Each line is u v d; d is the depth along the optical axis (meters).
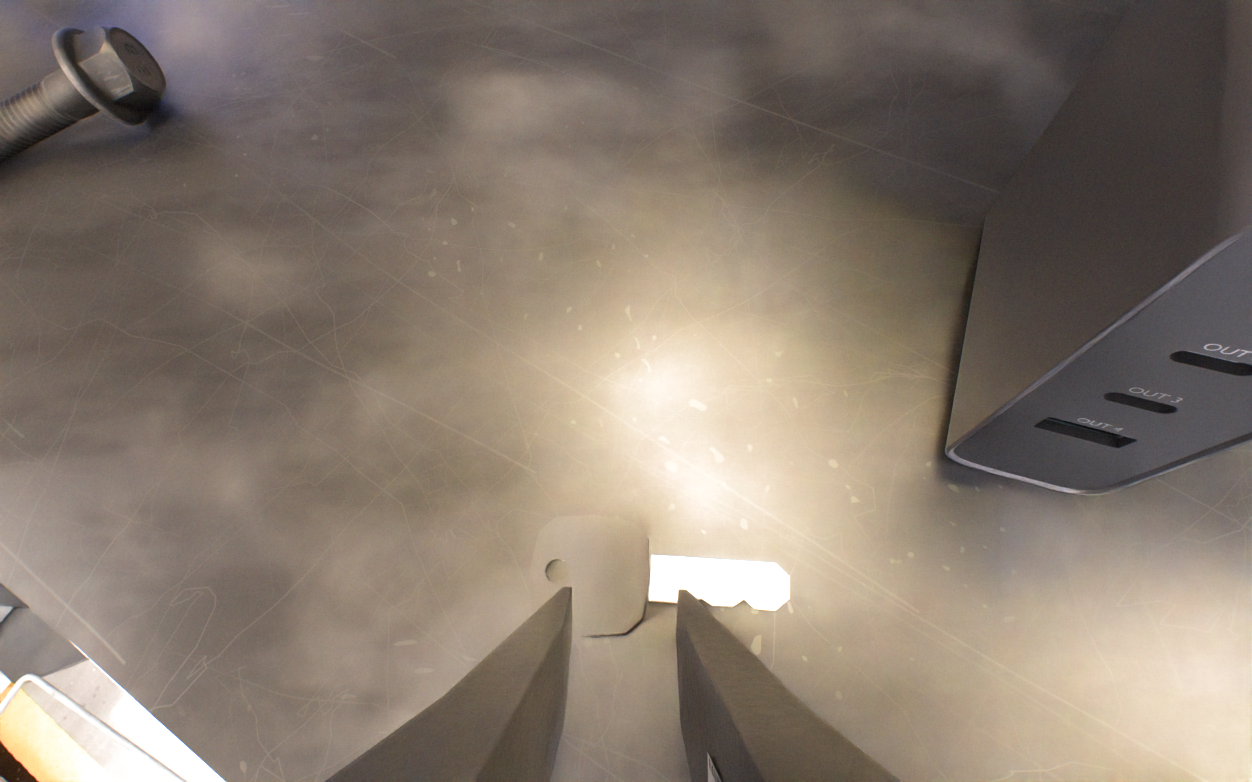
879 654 0.124
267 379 0.156
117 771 1.128
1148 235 0.076
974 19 0.177
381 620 0.134
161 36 0.201
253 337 0.160
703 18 0.185
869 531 0.132
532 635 0.100
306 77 0.190
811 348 0.147
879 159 0.163
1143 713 0.117
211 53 0.196
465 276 0.161
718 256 0.157
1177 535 0.127
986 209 0.156
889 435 0.139
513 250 0.163
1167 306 0.074
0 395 0.160
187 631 0.136
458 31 0.191
